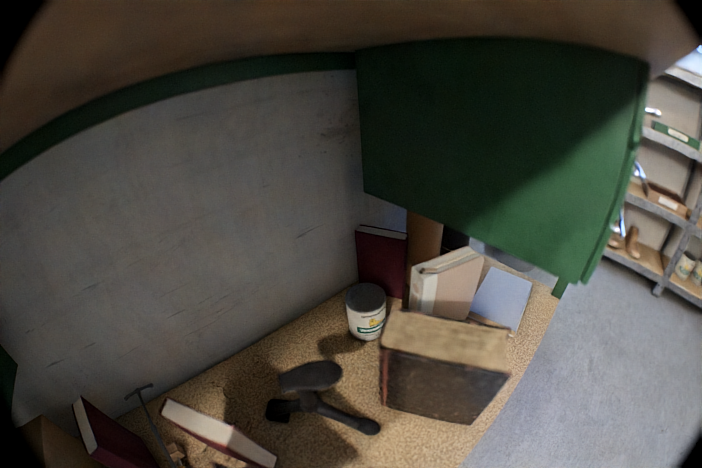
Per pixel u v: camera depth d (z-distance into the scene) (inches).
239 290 24.05
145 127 13.58
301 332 28.00
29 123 5.09
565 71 8.87
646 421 14.79
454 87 14.13
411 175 20.10
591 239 11.16
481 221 16.84
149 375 19.36
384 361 15.88
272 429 18.59
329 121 23.69
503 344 14.47
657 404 15.63
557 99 9.90
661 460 8.88
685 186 25.84
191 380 22.13
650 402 16.54
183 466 13.69
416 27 10.46
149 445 15.00
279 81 18.90
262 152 20.62
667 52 3.18
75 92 6.03
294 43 12.85
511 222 15.05
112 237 14.32
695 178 23.20
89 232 12.84
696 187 23.47
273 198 23.05
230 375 23.12
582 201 10.96
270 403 20.36
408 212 28.25
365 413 19.92
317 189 25.96
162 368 20.30
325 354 25.47
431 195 19.39
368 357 24.92
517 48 10.13
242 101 17.69
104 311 14.98
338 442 17.73
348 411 20.16
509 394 19.46
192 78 13.01
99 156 11.89
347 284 34.99
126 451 10.83
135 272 16.39
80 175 11.23
